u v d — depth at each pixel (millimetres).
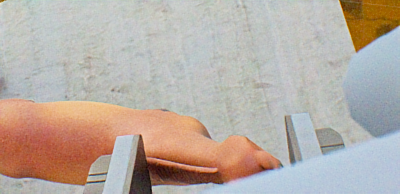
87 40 433
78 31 437
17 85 439
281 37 389
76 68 428
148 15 424
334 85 370
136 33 422
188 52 406
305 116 199
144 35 420
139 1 429
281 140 369
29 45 446
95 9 438
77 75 426
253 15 400
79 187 400
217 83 393
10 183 417
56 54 437
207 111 390
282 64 384
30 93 434
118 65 419
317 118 367
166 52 411
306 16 389
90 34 433
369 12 378
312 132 190
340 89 368
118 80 416
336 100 367
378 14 376
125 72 416
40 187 409
